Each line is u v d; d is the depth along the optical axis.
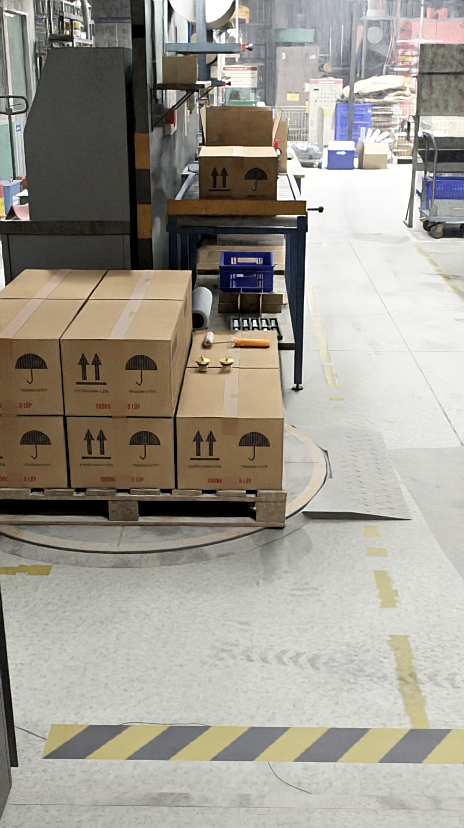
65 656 2.496
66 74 3.916
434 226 8.566
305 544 3.085
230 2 4.563
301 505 3.282
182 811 1.977
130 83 4.100
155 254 4.315
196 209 4.138
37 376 2.971
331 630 2.614
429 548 3.061
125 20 20.395
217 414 3.027
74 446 3.053
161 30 4.524
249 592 2.802
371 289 6.641
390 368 4.895
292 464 3.622
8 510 3.206
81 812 1.973
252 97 16.849
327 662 2.473
